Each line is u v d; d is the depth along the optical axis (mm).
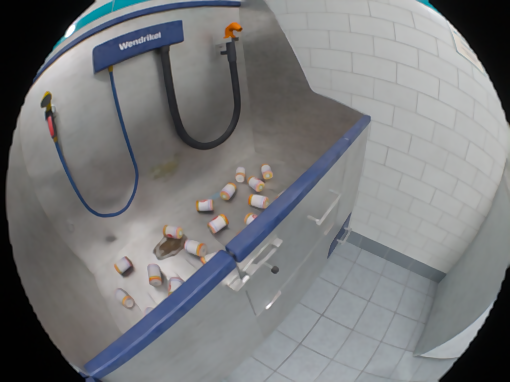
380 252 1166
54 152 435
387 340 751
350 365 698
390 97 680
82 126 516
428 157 691
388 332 788
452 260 773
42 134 350
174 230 847
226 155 1206
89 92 479
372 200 1029
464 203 617
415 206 855
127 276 723
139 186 836
